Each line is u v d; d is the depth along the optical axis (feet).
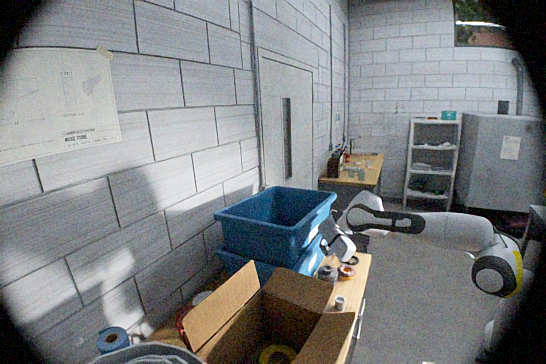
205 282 4.254
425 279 7.967
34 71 1.854
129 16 2.579
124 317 2.885
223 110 4.269
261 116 5.436
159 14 2.922
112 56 2.481
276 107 6.056
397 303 7.110
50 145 2.069
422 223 2.250
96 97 2.400
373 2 11.941
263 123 5.514
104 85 2.456
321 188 9.938
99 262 2.584
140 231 3.039
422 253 9.414
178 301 3.709
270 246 3.242
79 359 2.352
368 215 2.629
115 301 2.772
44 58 1.908
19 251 1.881
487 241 1.907
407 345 5.698
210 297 2.289
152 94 3.005
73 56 2.135
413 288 7.634
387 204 14.303
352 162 12.284
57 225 2.182
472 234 1.958
